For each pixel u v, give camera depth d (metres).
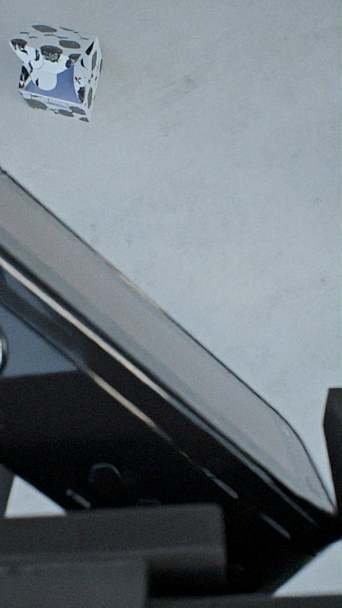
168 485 0.110
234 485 0.109
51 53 0.322
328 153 0.412
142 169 0.408
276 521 0.112
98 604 0.067
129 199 0.409
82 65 0.363
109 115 0.404
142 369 0.103
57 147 0.404
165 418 0.105
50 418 0.105
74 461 0.108
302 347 0.422
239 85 0.406
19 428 0.106
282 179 0.412
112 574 0.070
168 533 0.072
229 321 0.419
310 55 0.406
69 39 0.343
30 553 0.071
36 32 0.340
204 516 0.073
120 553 0.070
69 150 0.405
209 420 0.107
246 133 0.409
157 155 0.408
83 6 0.398
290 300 0.419
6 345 0.101
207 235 0.413
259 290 0.418
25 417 0.105
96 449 0.107
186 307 0.417
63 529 0.074
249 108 0.408
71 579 0.070
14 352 0.101
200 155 0.409
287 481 0.115
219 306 0.418
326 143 0.412
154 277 0.414
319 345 0.423
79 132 0.404
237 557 0.117
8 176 0.145
